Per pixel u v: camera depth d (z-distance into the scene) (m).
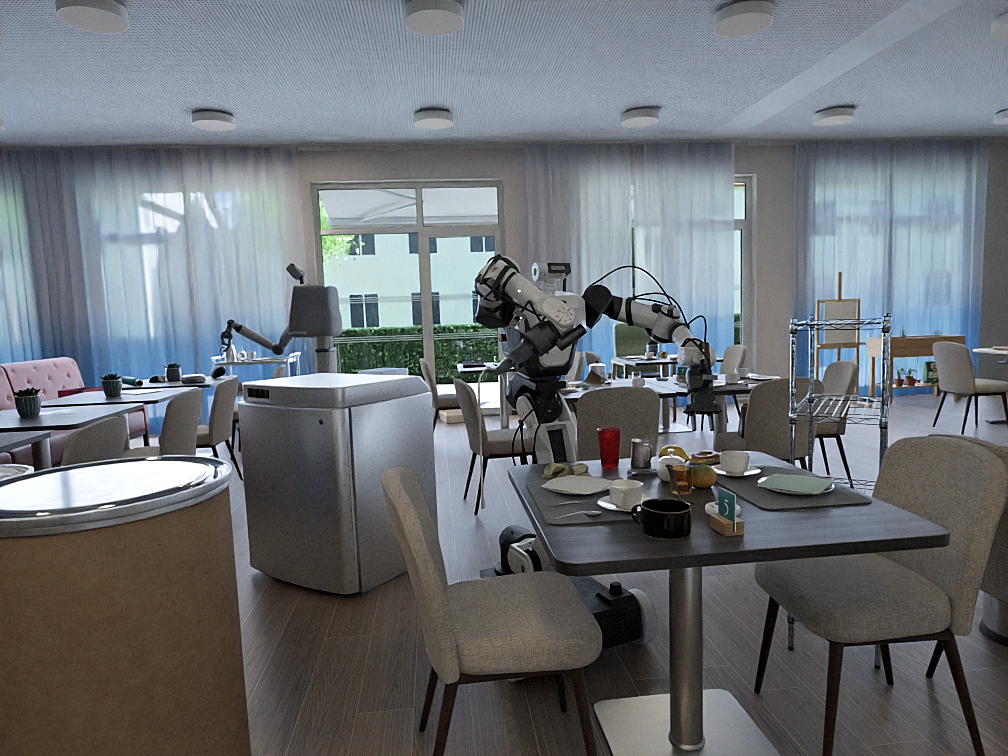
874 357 8.300
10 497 1.435
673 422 7.254
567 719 2.036
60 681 1.307
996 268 8.677
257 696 2.224
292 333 5.990
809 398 2.784
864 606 1.714
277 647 2.555
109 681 1.337
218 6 4.201
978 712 1.996
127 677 1.354
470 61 5.260
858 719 1.984
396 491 1.603
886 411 2.158
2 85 5.403
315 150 7.634
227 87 5.638
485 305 2.208
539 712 2.077
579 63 5.395
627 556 1.367
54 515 1.301
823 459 5.287
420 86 5.788
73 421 3.698
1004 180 8.565
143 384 5.940
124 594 1.341
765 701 2.091
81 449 2.832
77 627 1.306
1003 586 1.898
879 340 8.109
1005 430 6.162
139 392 5.137
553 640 1.610
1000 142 8.494
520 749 1.904
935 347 6.312
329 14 4.364
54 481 1.572
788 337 8.472
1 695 1.314
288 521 3.044
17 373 5.618
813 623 1.731
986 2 4.546
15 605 1.285
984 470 1.716
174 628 1.416
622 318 2.477
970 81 6.199
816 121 7.016
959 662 1.765
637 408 3.528
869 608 1.704
